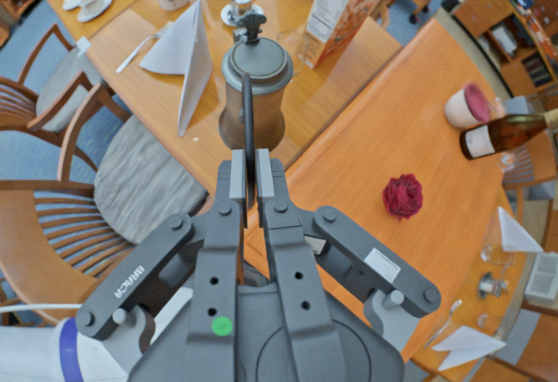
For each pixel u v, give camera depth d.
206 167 0.446
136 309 0.057
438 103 0.428
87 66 0.643
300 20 0.518
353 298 0.351
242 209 0.091
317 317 0.051
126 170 0.651
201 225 0.081
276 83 0.251
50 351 0.109
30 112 0.554
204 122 0.453
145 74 0.439
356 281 0.076
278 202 0.083
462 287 0.532
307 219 0.087
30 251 0.291
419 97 0.417
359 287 0.076
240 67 0.231
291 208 0.084
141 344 0.050
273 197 0.090
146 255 0.064
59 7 0.387
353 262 0.073
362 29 0.551
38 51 0.473
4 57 0.837
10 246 0.239
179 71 0.427
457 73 0.462
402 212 0.331
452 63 0.464
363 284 0.074
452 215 0.404
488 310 0.557
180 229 0.073
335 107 0.504
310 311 0.052
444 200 0.403
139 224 0.646
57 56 1.027
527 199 1.137
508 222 0.561
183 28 0.323
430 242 0.387
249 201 0.140
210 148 0.450
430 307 0.055
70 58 0.626
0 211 0.238
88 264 0.420
